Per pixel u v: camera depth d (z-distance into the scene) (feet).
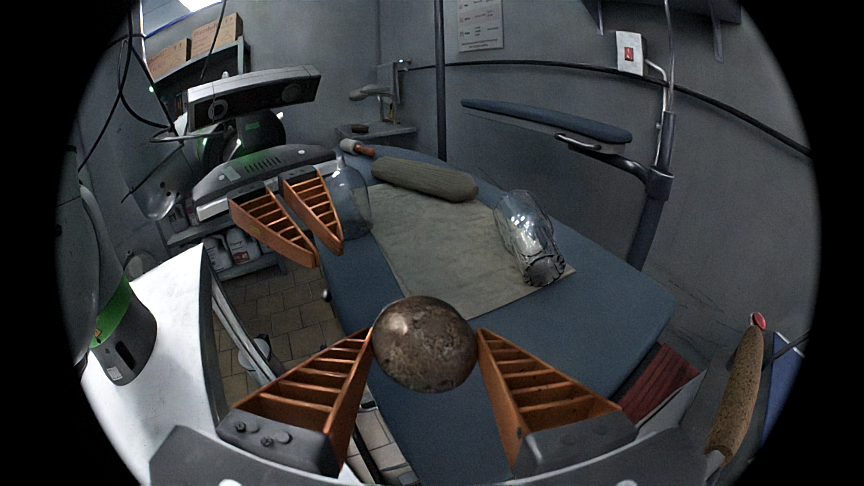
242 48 3.351
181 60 2.674
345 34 5.292
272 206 0.554
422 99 4.857
